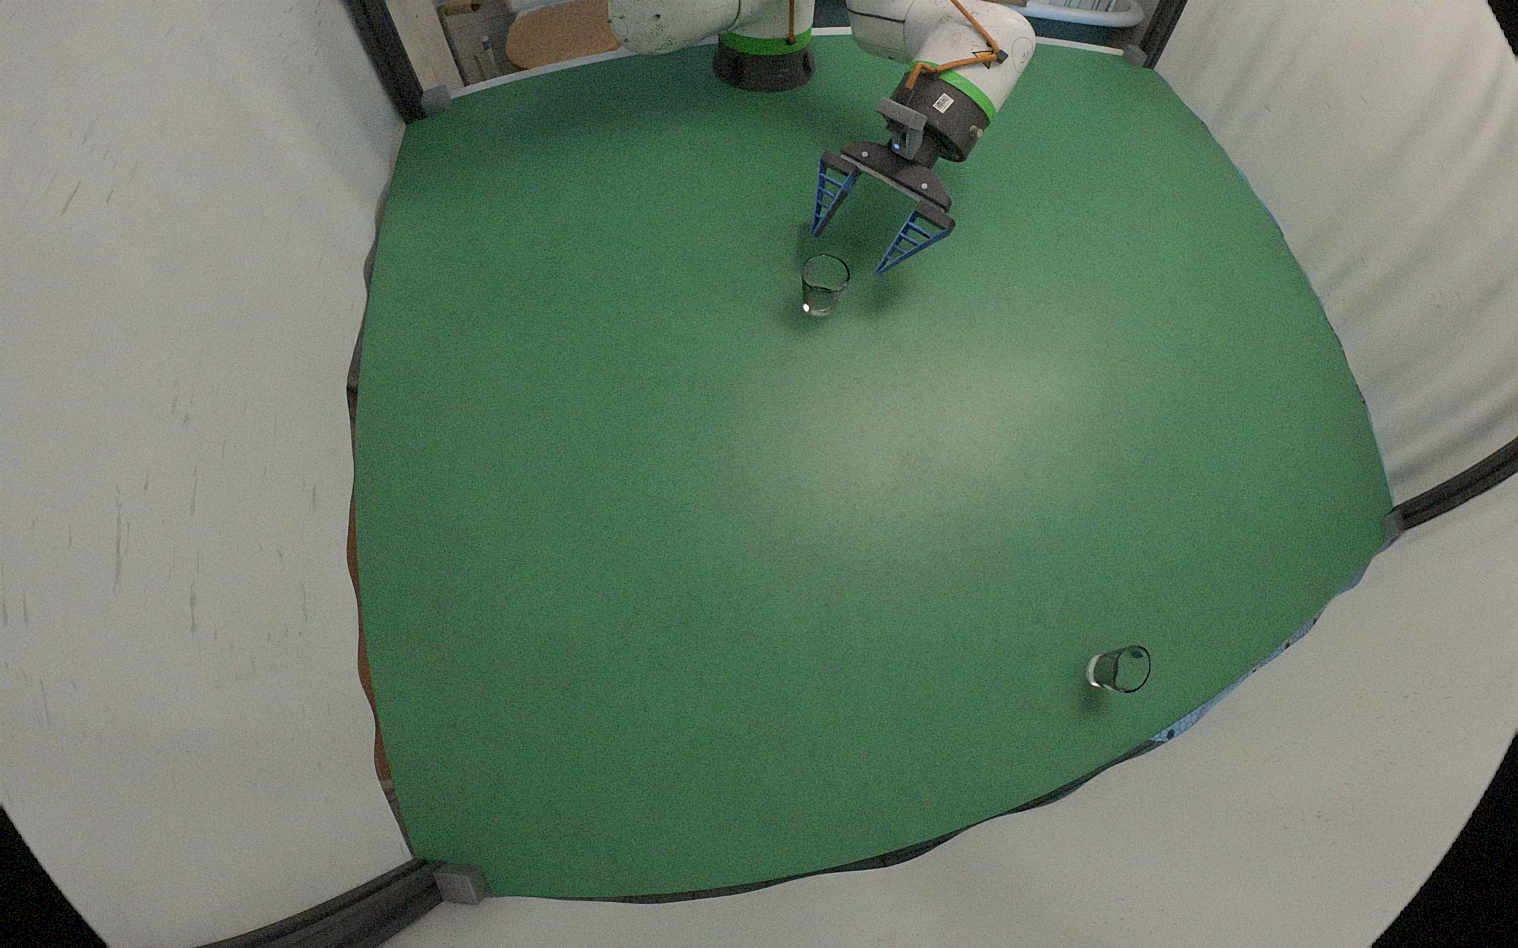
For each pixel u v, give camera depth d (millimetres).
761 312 625
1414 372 448
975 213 689
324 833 286
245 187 388
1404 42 244
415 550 519
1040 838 329
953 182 710
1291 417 570
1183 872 182
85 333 191
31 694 72
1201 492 534
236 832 193
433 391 590
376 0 563
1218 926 104
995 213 690
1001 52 461
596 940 295
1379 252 488
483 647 482
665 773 438
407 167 741
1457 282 311
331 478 505
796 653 486
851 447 564
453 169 732
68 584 143
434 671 469
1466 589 170
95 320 200
